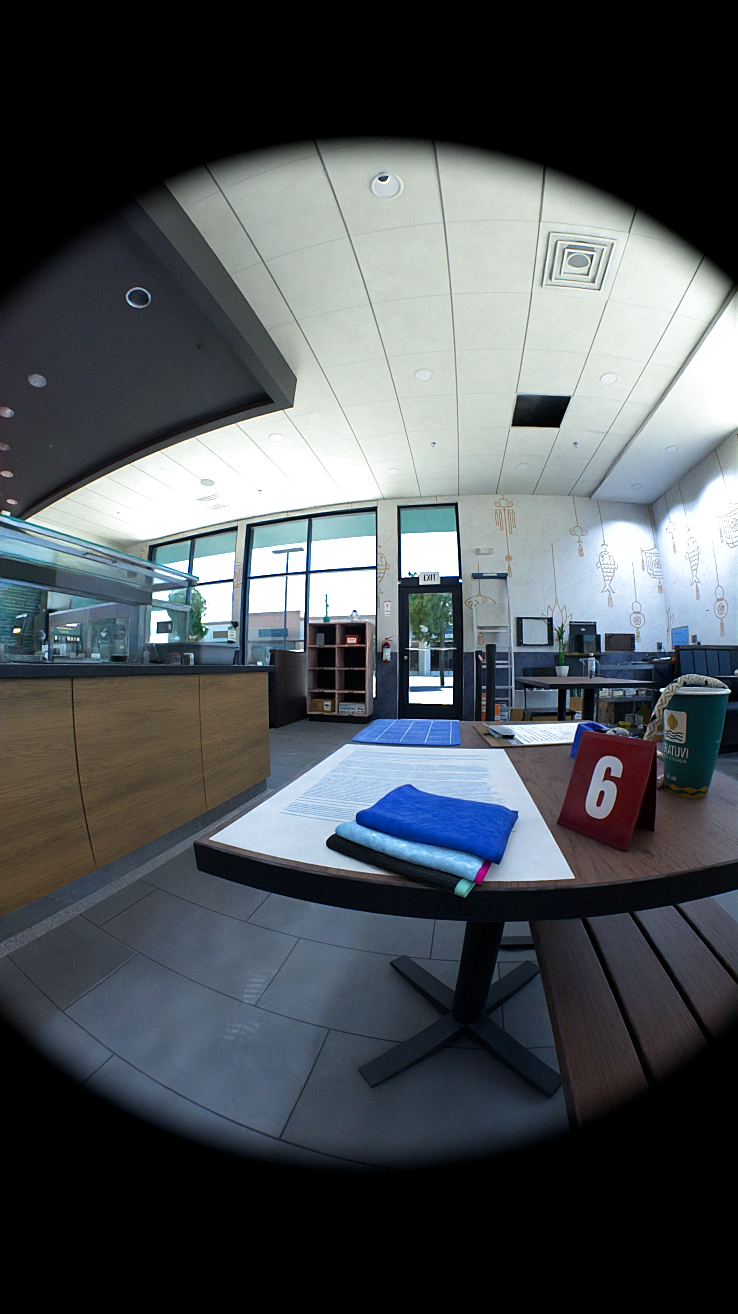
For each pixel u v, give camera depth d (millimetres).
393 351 2366
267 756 2230
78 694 936
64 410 2078
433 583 5314
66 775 856
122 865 1048
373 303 1839
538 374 2434
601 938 360
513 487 4793
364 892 221
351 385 2828
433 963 769
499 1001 564
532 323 1857
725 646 2606
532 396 3013
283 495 5260
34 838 692
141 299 1311
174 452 3673
